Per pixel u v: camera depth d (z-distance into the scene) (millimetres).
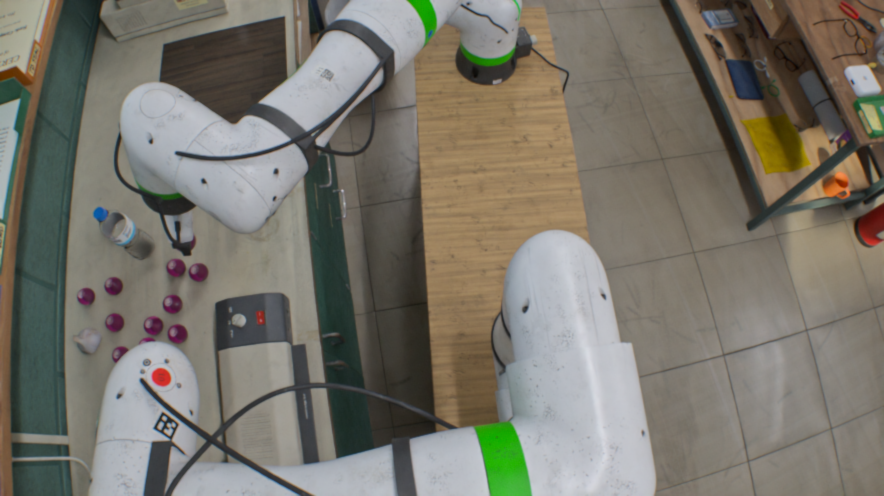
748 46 2098
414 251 1962
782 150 1922
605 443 428
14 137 700
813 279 1923
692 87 2215
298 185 1191
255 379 979
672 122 2152
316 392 1042
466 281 1153
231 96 1272
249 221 592
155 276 1119
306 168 646
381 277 1930
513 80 1325
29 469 851
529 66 1340
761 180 1878
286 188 622
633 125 2144
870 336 1838
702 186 2054
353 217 2007
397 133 2125
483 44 1189
